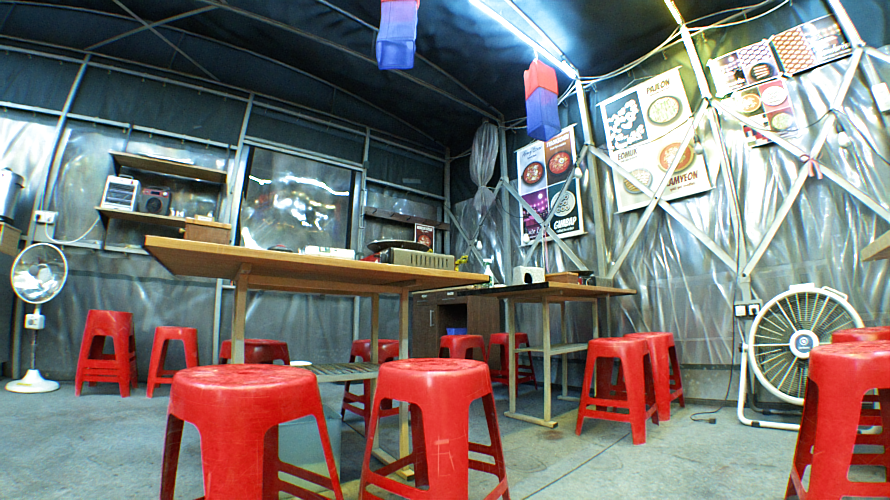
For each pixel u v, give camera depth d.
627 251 2.206
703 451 1.088
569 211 2.708
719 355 2.735
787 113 1.488
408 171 3.834
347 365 1.211
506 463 1.205
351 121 3.348
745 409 1.474
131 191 1.877
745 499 0.706
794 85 2.287
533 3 2.167
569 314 2.939
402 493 0.687
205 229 0.722
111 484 0.692
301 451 0.916
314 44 2.624
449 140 3.988
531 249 2.897
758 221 2.575
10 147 1.422
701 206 3.025
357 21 2.460
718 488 0.803
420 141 3.975
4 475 0.505
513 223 3.609
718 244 2.865
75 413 1.123
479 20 2.309
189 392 0.476
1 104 1.327
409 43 1.569
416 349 3.346
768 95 1.570
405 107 3.441
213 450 0.443
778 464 0.840
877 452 0.679
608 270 2.688
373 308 1.383
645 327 2.742
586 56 2.527
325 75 3.100
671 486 0.879
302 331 2.822
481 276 1.202
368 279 1.160
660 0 1.904
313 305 2.925
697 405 1.702
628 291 2.028
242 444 0.464
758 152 2.587
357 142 3.446
